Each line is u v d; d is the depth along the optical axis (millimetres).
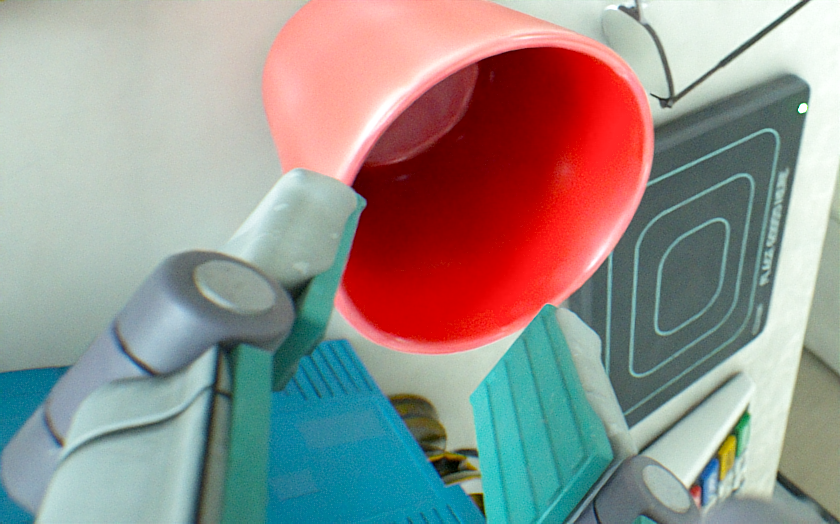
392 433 281
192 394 69
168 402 70
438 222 270
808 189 563
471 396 144
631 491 105
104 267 238
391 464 267
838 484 2053
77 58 209
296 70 217
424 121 288
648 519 101
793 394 2287
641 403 493
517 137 287
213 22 229
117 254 239
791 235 577
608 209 263
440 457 332
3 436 212
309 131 195
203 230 255
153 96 226
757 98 432
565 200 271
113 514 59
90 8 206
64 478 63
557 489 108
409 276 242
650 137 248
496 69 289
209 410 66
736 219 472
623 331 438
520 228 270
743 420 591
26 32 199
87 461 64
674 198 414
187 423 66
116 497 61
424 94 283
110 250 237
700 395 591
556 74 262
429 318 231
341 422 274
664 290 450
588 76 245
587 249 262
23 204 215
